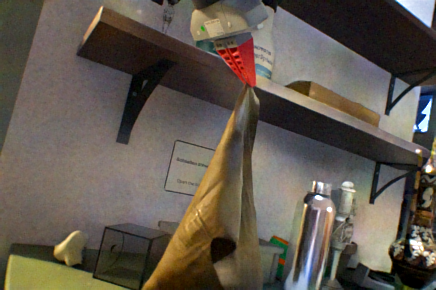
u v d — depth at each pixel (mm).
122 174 681
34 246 587
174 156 737
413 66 1045
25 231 595
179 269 394
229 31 406
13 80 577
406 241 656
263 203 872
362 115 779
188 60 519
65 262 540
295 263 566
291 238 587
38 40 597
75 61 629
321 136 885
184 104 747
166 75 629
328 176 996
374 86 1097
